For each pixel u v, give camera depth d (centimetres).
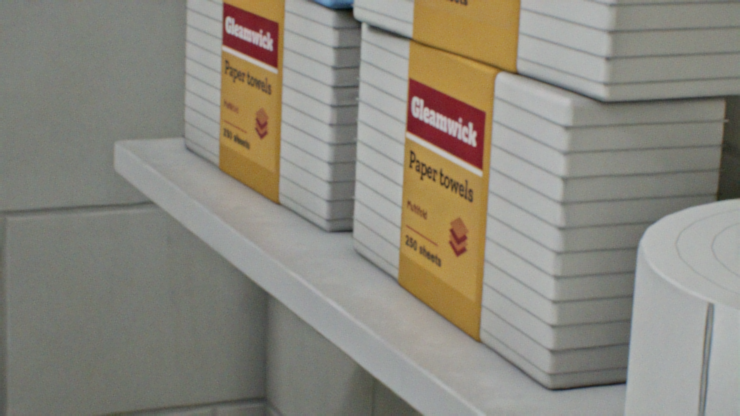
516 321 81.6
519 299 81.2
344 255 99.3
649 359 66.6
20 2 157.8
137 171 120.6
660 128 78.1
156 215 167.8
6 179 161.2
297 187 106.7
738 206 76.0
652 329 66.3
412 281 92.1
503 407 77.2
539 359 79.7
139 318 169.6
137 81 163.9
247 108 112.4
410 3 89.7
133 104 164.3
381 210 95.8
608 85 75.4
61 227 164.3
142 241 167.8
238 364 174.9
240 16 112.4
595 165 77.3
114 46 162.2
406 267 92.8
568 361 79.2
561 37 77.8
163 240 168.7
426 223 90.0
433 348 84.5
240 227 104.2
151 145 124.3
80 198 164.4
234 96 114.2
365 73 96.9
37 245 163.8
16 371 165.9
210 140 119.1
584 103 76.5
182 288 170.6
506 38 81.6
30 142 161.2
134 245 167.6
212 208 108.1
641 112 77.5
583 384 79.9
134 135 165.0
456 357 83.4
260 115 110.6
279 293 97.6
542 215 78.7
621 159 77.7
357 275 95.7
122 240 167.0
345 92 101.8
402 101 92.3
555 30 78.2
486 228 84.0
